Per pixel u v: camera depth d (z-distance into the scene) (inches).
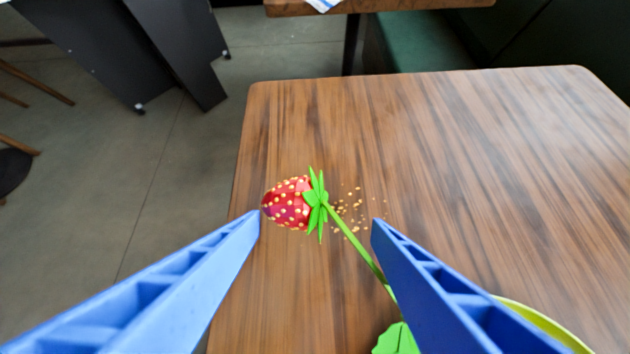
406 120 11.92
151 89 51.72
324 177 10.28
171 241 37.47
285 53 64.45
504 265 8.13
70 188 43.44
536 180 9.85
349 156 10.84
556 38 21.64
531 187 9.69
